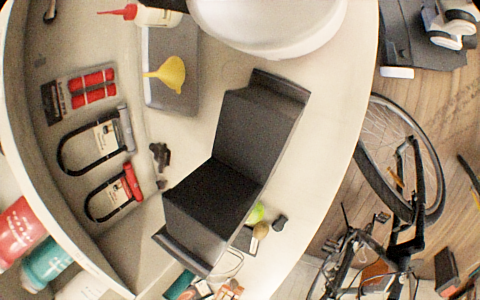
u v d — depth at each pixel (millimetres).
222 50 282
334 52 198
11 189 124
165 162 523
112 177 447
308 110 260
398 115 705
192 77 337
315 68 225
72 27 184
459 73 288
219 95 330
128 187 515
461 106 361
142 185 573
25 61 103
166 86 386
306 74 236
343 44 185
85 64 269
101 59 305
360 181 1005
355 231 853
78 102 257
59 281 209
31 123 167
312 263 1474
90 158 364
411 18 320
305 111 264
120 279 304
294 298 1171
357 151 461
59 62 198
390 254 325
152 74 303
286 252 445
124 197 471
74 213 327
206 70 318
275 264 503
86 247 221
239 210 185
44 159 226
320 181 303
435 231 702
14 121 68
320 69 221
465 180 438
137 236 454
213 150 239
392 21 391
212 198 188
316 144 278
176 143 466
